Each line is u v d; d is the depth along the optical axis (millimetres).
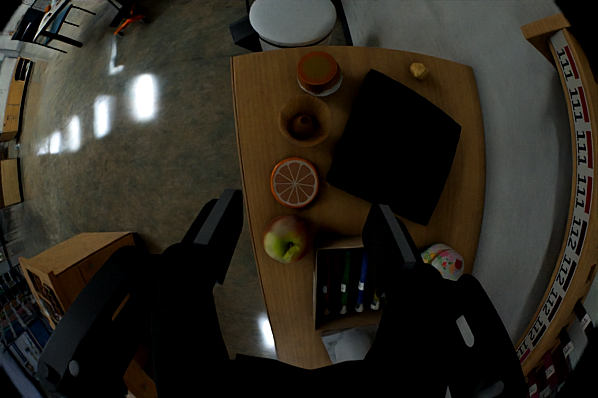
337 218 338
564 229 100
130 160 1229
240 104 305
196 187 1255
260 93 300
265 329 1481
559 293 54
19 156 1240
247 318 1461
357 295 366
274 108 305
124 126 1176
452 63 266
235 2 973
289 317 384
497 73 199
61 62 983
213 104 1145
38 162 1252
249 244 1322
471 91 275
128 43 1021
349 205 333
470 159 306
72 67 1023
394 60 277
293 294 371
